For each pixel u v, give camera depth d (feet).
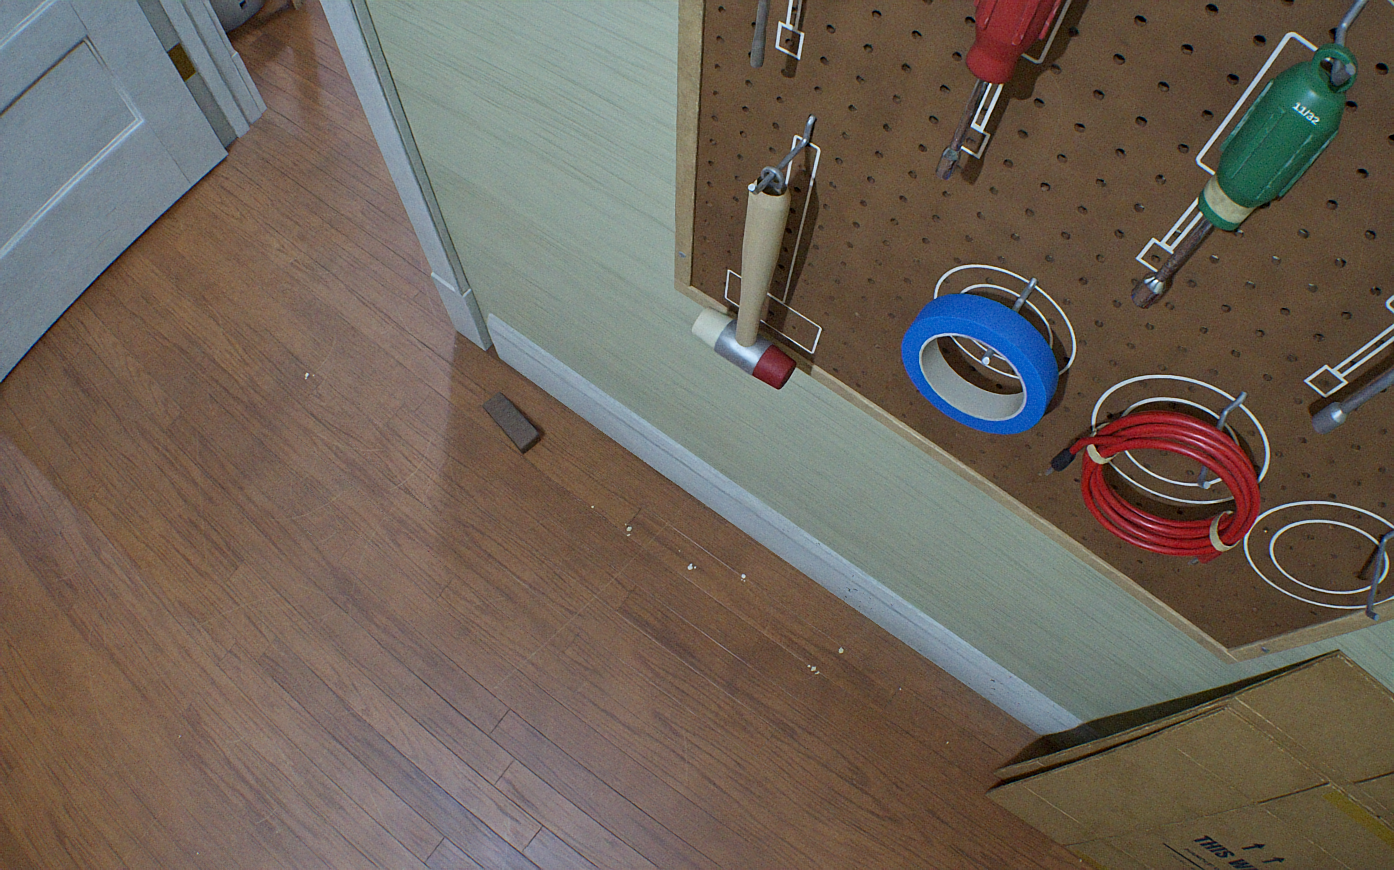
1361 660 1.881
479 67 2.458
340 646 4.153
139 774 3.787
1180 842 3.112
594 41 2.016
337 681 4.080
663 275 2.841
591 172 2.576
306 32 5.977
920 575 3.531
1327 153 0.984
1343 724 2.058
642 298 3.094
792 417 3.097
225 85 5.097
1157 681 2.839
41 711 3.858
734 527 4.501
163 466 4.496
